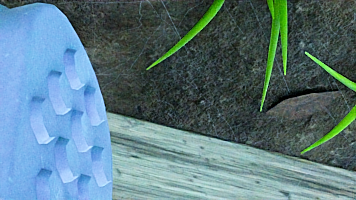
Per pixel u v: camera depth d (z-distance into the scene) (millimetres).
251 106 569
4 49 57
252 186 282
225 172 280
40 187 53
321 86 554
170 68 537
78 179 61
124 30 508
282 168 292
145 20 502
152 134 277
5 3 488
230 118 579
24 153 53
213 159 281
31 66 57
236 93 558
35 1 488
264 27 510
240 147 289
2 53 57
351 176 303
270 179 287
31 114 55
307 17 504
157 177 268
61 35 64
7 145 51
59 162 58
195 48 523
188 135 283
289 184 289
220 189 276
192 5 494
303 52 528
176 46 444
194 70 539
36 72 57
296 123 585
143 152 271
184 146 279
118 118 274
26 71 56
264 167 289
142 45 519
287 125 586
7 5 490
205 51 525
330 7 498
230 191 277
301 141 602
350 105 571
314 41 520
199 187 272
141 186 263
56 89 59
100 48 520
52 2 489
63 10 494
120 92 554
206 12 452
